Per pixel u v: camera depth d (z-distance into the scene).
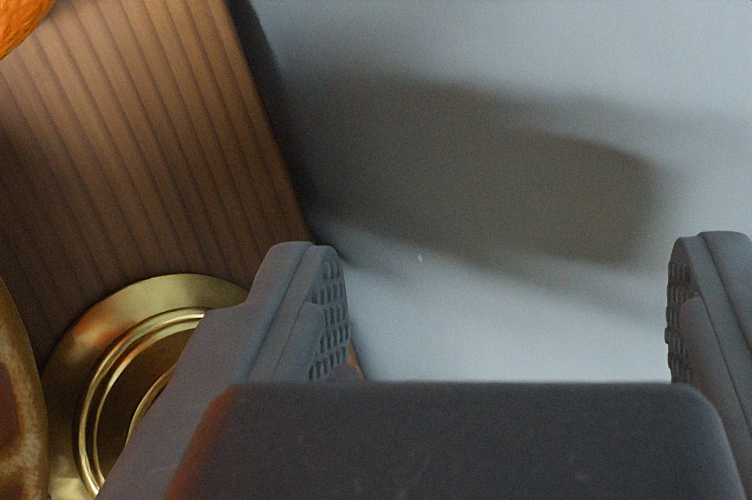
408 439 0.050
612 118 0.174
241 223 0.253
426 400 0.053
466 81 0.204
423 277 0.260
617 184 0.181
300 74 0.263
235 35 0.245
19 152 0.217
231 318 0.126
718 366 0.107
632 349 0.201
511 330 0.236
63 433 0.224
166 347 0.222
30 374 0.188
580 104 0.179
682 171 0.167
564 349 0.221
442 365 0.275
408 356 0.290
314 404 0.054
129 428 0.210
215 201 0.248
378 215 0.264
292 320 0.126
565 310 0.214
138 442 0.104
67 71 0.221
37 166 0.220
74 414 0.221
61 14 0.218
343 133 0.259
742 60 0.146
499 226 0.219
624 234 0.186
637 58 0.163
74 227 0.227
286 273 0.138
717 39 0.148
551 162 0.194
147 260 0.239
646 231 0.181
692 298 0.122
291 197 0.261
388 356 0.302
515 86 0.192
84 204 0.227
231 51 0.245
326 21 0.239
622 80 0.168
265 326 0.124
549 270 0.212
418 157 0.234
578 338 0.215
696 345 0.113
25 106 0.216
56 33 0.218
